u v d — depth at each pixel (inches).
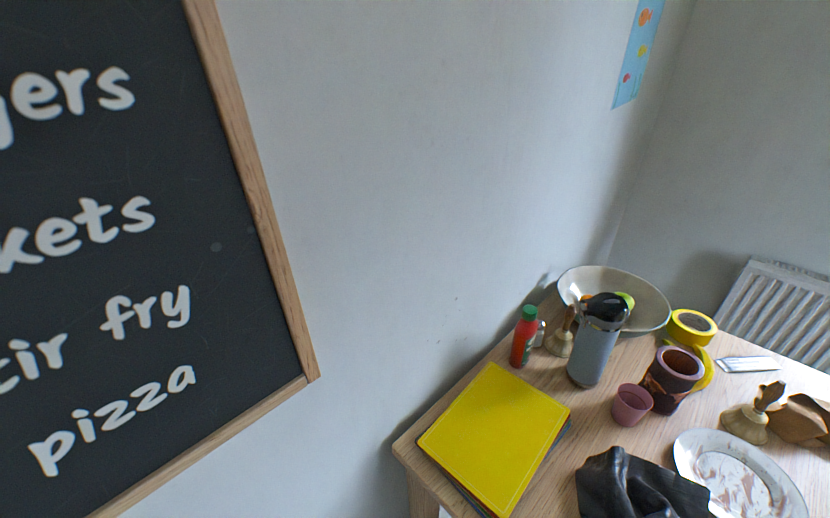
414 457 28.92
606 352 30.96
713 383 34.16
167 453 15.44
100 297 11.43
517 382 33.64
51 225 9.92
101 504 14.21
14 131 8.78
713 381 34.35
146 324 12.73
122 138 10.28
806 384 33.85
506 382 33.66
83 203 10.22
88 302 11.25
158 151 11.01
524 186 31.27
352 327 22.05
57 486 12.76
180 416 15.19
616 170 49.54
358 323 22.32
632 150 51.33
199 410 15.74
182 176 11.74
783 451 28.69
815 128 42.78
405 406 31.58
